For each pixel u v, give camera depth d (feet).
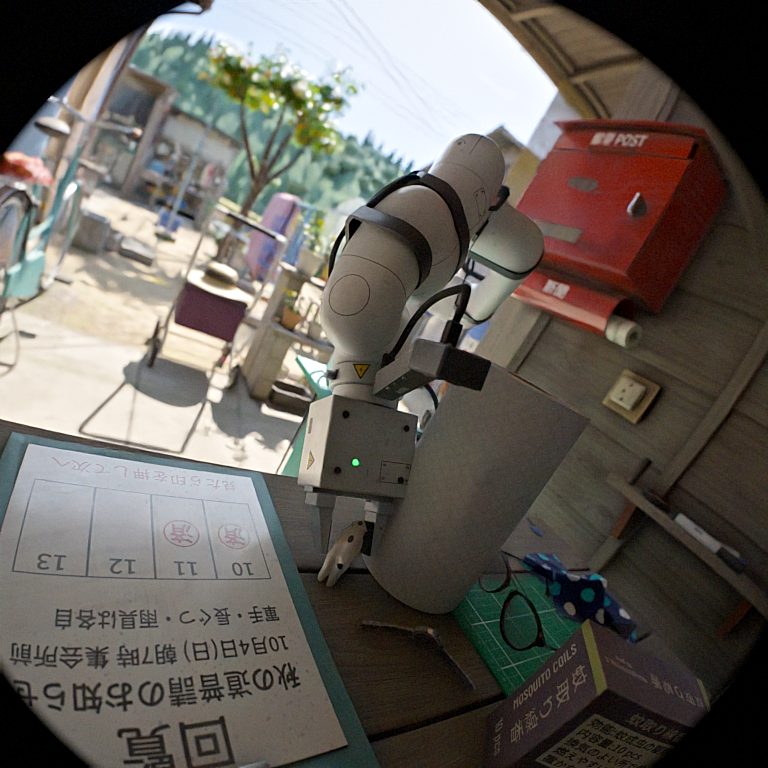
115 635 0.676
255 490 1.303
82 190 10.033
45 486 0.868
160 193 29.191
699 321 2.245
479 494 1.067
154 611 0.763
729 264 2.134
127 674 0.627
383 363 1.174
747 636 1.624
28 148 5.417
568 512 2.672
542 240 1.585
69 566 0.740
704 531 1.982
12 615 0.588
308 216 11.015
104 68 8.471
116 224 15.624
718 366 2.103
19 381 4.435
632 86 2.845
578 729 0.669
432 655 1.070
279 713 0.709
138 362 6.474
